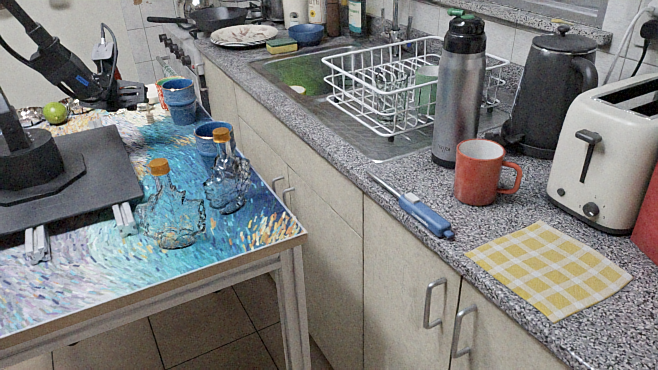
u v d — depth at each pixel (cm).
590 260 74.9
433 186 94.3
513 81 132.2
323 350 158.9
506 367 76.6
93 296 77.2
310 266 146.7
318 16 184.3
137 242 88.5
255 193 101.1
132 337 181.8
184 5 214.7
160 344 178.6
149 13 227.2
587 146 77.9
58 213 90.7
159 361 172.3
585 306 67.1
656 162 73.0
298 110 127.5
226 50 174.9
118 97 111.2
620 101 83.5
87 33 219.1
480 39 86.9
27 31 91.2
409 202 85.8
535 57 97.2
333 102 125.4
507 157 103.0
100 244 88.3
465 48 87.0
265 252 86.8
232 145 103.7
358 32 179.4
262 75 150.0
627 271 72.8
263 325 184.6
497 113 122.8
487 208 87.6
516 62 132.4
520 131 103.6
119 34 225.5
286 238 88.1
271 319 187.0
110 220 94.6
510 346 74.3
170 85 130.0
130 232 89.8
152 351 176.1
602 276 71.9
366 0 186.3
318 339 160.4
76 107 143.4
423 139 112.1
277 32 181.0
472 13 141.3
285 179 144.5
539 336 65.1
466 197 87.8
